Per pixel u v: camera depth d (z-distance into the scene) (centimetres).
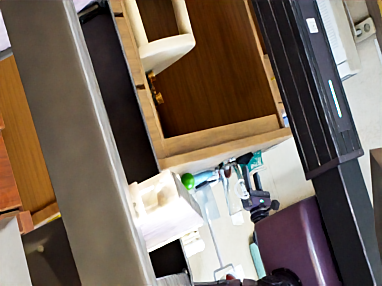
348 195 277.0
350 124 285.8
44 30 83.3
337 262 280.9
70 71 83.0
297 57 278.7
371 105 579.3
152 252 148.8
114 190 82.3
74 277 87.8
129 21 329.2
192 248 325.6
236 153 353.3
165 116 413.3
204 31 399.1
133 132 149.6
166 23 408.2
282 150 613.0
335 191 278.6
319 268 277.0
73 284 87.8
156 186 88.3
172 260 148.4
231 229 444.5
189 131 407.9
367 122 581.7
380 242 13.4
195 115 405.6
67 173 82.8
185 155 317.9
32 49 83.4
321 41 285.3
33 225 282.7
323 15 555.8
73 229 82.7
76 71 82.9
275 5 280.7
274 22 281.5
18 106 296.1
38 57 83.4
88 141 82.6
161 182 87.5
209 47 398.7
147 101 314.9
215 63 398.0
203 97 402.6
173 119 411.4
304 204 280.2
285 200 615.6
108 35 150.4
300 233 278.2
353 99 584.8
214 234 399.2
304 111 280.1
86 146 82.7
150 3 411.3
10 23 83.7
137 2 414.6
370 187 585.1
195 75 403.5
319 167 278.7
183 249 143.9
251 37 388.2
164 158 308.1
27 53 83.5
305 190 607.6
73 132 82.8
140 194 87.8
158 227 110.1
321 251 280.0
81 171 82.7
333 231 280.4
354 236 276.9
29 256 88.4
